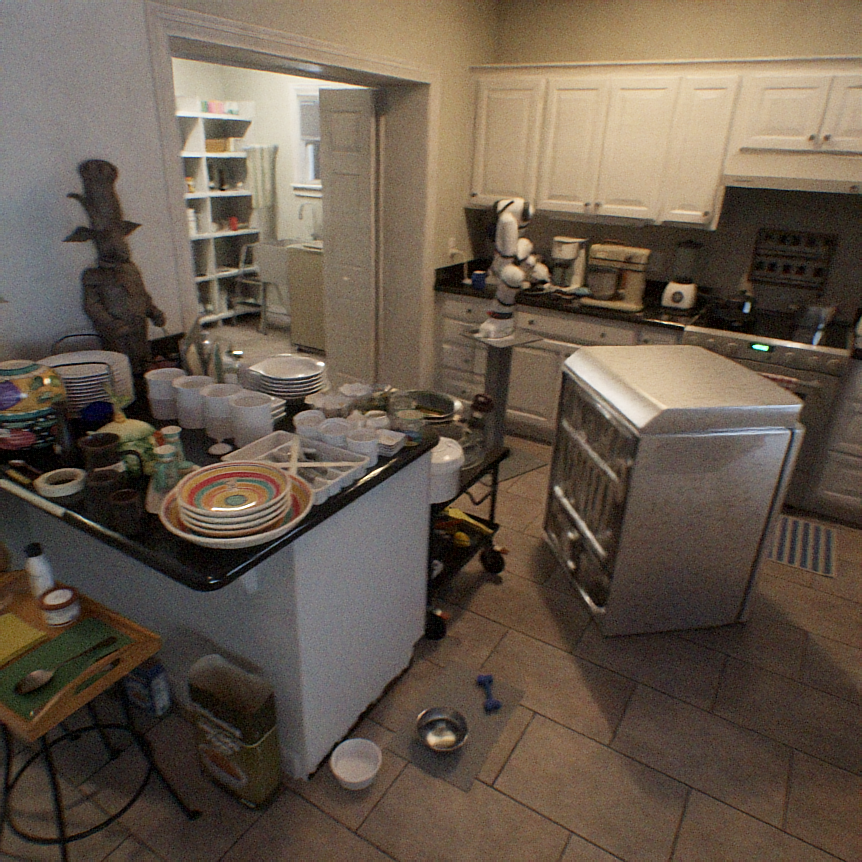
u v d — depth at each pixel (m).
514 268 3.383
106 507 1.452
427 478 2.086
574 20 3.807
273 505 1.437
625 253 3.579
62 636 1.515
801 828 1.839
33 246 2.020
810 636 2.582
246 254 6.764
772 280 3.676
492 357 3.636
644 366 2.542
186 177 5.977
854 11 3.150
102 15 2.026
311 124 5.824
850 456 3.242
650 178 3.580
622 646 2.489
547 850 1.753
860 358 3.063
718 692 2.294
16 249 1.980
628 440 2.251
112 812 1.806
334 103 3.825
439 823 1.812
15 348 2.006
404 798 1.877
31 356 2.097
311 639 1.735
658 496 2.254
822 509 3.477
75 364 1.836
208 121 6.144
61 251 2.096
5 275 1.972
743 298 3.616
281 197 6.296
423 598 2.289
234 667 1.825
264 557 1.430
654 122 3.476
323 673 1.831
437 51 3.589
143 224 2.318
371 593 1.956
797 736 2.132
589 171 3.731
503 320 3.515
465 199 4.214
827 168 3.101
